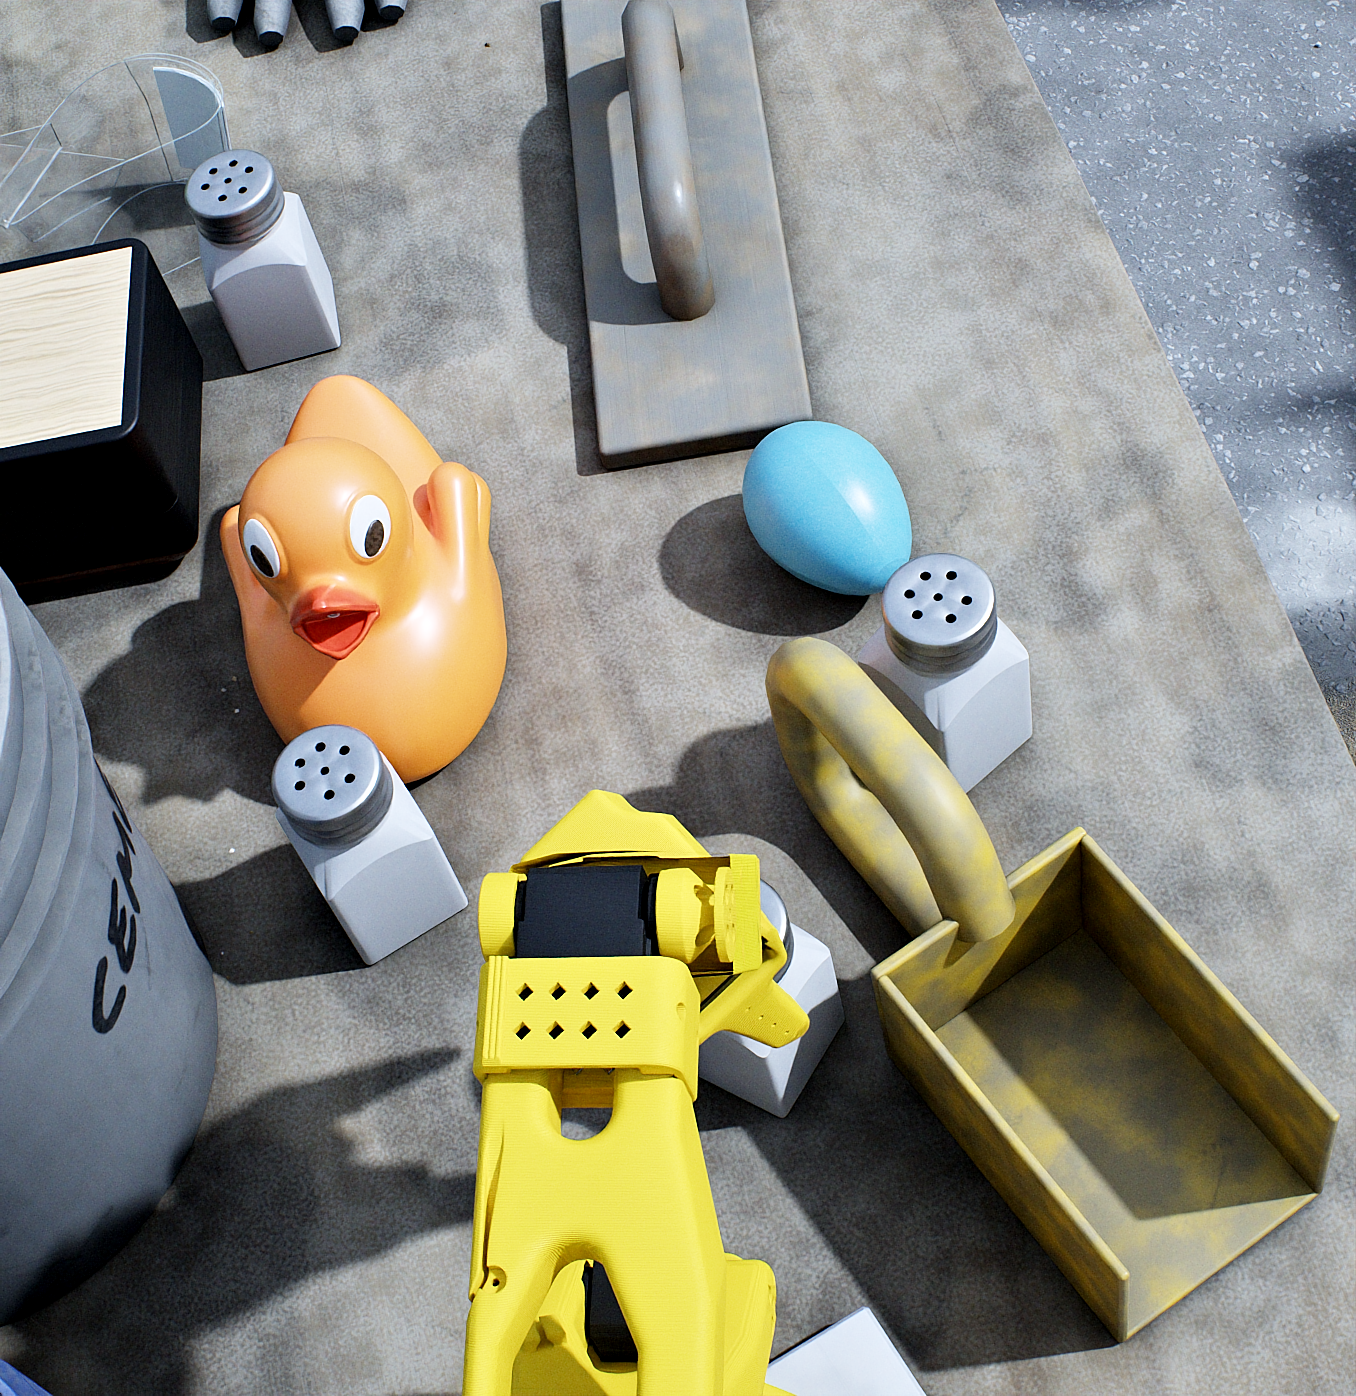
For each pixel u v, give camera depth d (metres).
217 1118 0.851
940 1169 0.804
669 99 1.005
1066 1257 0.755
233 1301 0.811
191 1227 0.829
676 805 0.897
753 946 0.630
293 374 1.043
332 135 1.124
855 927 0.859
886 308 1.016
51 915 0.708
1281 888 0.844
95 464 0.922
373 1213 0.823
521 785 0.911
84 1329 0.812
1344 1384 0.744
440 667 0.886
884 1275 0.786
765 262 1.021
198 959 0.863
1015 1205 0.780
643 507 0.976
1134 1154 0.792
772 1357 0.776
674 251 0.982
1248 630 0.904
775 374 0.986
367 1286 0.808
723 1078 0.818
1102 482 0.951
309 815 0.803
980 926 0.777
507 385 1.022
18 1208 0.759
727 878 0.592
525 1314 0.556
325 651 0.852
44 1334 0.813
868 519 0.897
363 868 0.827
